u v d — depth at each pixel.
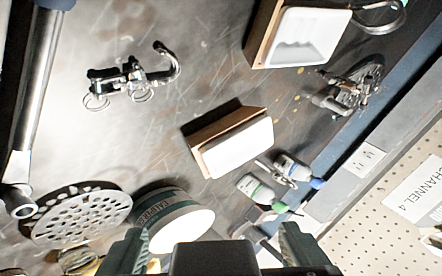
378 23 0.604
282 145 0.717
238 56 0.466
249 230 0.884
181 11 0.371
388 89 0.763
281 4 0.393
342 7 0.458
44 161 0.405
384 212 0.775
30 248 0.497
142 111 0.437
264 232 0.952
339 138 0.828
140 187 0.543
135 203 0.556
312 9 0.409
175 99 0.455
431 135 0.720
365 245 0.799
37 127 0.344
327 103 0.640
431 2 0.657
